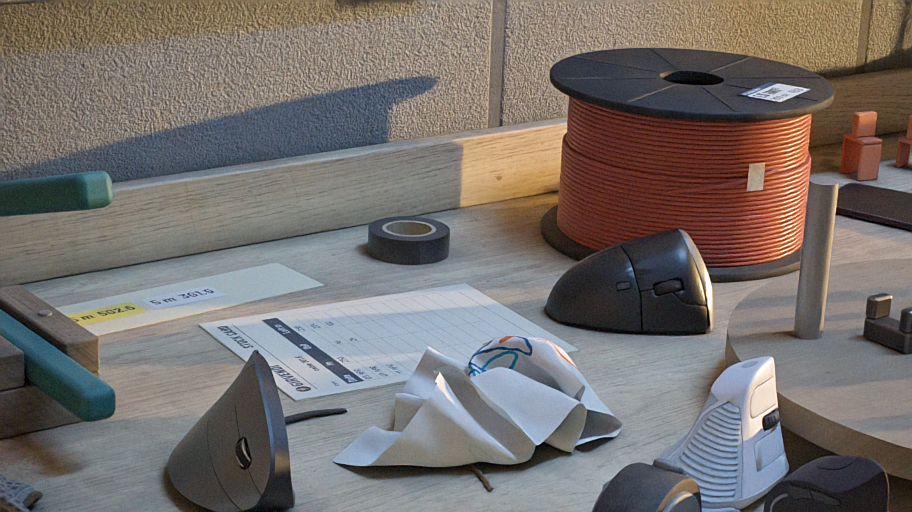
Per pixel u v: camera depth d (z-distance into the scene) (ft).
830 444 3.621
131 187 4.667
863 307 4.217
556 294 4.497
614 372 4.203
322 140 5.042
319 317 4.433
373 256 4.867
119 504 3.486
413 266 4.818
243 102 4.866
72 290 4.541
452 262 4.861
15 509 3.253
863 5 6.160
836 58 6.148
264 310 4.472
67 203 3.465
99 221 4.636
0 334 3.815
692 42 5.750
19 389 3.719
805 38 6.037
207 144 4.836
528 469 3.707
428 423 3.636
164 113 4.739
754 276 4.829
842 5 6.097
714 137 4.742
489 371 3.815
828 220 3.935
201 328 4.343
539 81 5.436
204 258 4.804
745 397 3.572
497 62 5.330
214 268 4.736
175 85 4.736
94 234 4.638
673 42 5.703
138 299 4.494
